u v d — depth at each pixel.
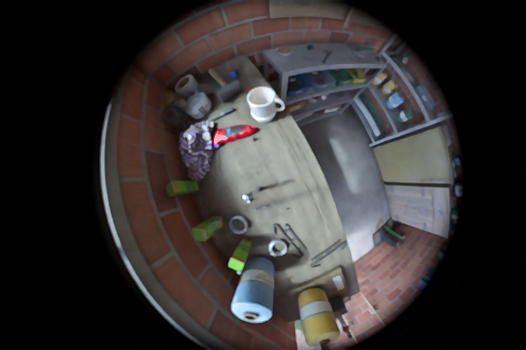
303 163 0.318
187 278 0.149
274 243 0.309
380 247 1.066
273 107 0.262
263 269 0.242
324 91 0.610
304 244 0.309
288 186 0.316
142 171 0.161
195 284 0.156
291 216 0.313
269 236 0.310
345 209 1.185
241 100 0.326
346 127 1.224
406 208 0.824
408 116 0.578
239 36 0.250
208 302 0.145
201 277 0.184
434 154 0.405
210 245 0.292
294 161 0.318
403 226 1.037
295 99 0.605
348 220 1.179
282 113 0.324
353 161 1.207
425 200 0.558
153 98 0.219
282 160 0.319
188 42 0.178
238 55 0.344
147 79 0.183
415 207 0.691
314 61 0.358
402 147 0.716
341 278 0.284
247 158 0.319
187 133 0.244
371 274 0.804
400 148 0.744
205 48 0.237
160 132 0.249
